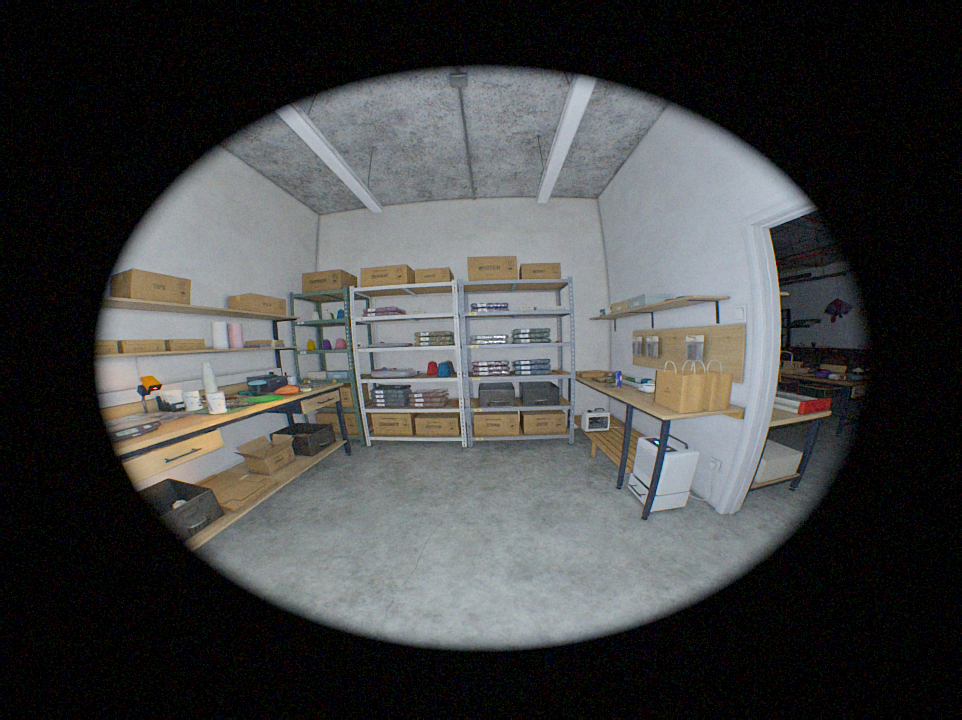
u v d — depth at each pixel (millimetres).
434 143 1568
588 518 1233
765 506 1024
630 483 1454
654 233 1660
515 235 2542
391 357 2733
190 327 1289
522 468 1906
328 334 2725
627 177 1789
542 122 1337
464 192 2369
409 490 1605
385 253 2602
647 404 1286
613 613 596
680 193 1276
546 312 2189
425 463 2031
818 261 3423
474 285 2328
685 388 1077
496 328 2665
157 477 939
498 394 2329
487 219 2528
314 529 1121
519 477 1766
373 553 984
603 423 2253
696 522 1047
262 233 1808
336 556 934
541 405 2328
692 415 1062
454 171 1981
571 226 2510
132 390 889
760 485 1076
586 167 1888
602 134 1419
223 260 1485
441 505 1432
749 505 1074
